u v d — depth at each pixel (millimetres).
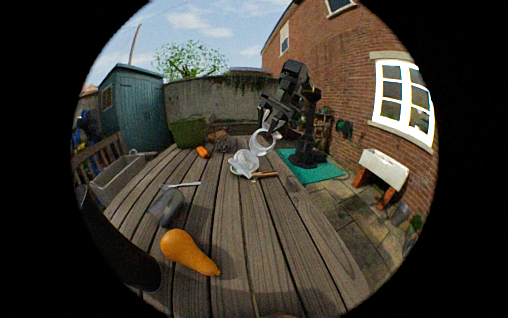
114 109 804
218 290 87
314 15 1303
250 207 277
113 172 458
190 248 125
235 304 65
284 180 390
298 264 134
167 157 524
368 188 1168
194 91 2450
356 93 1360
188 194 300
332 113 2109
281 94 258
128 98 1058
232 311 51
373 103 1067
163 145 2464
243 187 352
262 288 97
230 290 90
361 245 490
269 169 458
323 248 155
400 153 693
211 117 2578
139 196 242
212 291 83
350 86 1446
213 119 2825
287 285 98
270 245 179
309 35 1956
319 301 51
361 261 352
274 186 359
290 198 312
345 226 742
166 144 2617
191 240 144
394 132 760
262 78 2616
